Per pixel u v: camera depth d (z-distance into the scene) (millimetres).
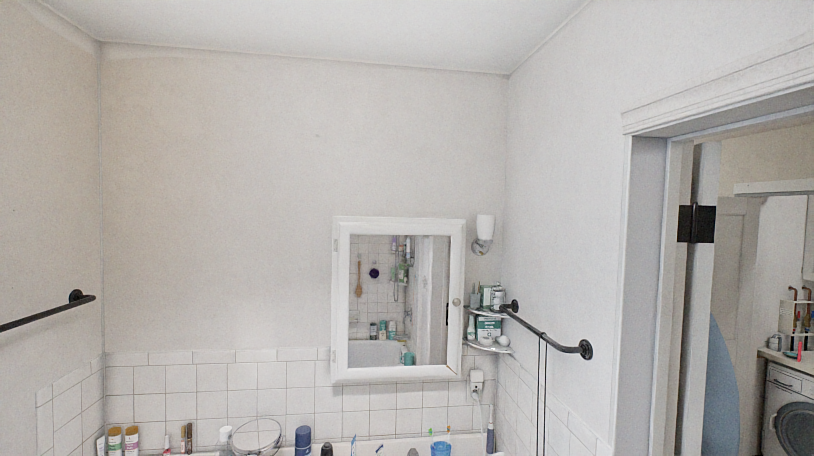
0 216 945
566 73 1078
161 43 1306
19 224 998
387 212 1457
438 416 1524
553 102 1147
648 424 861
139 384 1353
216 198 1364
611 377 864
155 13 1103
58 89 1118
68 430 1172
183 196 1347
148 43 1303
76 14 1121
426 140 1463
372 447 1469
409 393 1501
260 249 1396
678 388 911
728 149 2604
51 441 1108
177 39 1272
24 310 1018
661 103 720
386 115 1436
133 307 1343
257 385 1414
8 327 896
